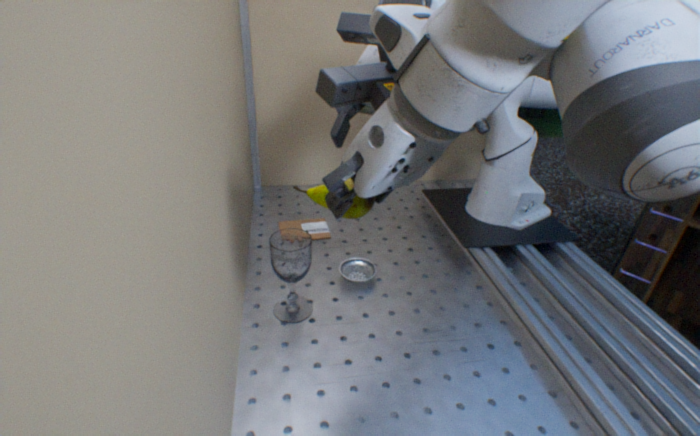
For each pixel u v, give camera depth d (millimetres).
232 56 763
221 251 521
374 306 765
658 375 598
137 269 222
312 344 677
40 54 140
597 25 252
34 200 133
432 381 621
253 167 1158
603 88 227
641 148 213
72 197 157
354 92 376
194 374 344
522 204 960
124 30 219
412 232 1011
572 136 243
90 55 178
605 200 3053
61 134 151
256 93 1078
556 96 285
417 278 847
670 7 232
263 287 802
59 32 153
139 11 245
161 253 267
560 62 276
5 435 114
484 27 257
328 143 1181
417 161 385
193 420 333
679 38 215
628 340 712
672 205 1815
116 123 203
